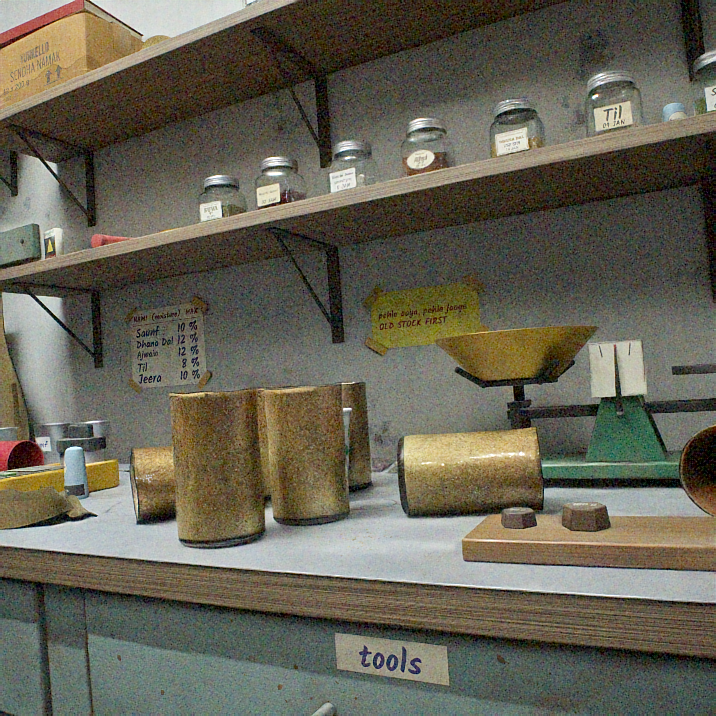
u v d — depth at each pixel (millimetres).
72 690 629
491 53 1072
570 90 1015
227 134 1321
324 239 1129
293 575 495
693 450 593
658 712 388
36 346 1584
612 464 729
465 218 1048
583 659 409
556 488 764
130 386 1431
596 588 405
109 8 1480
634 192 954
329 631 493
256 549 571
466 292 1088
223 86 1226
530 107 910
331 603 479
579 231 1009
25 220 1608
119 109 1287
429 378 1120
